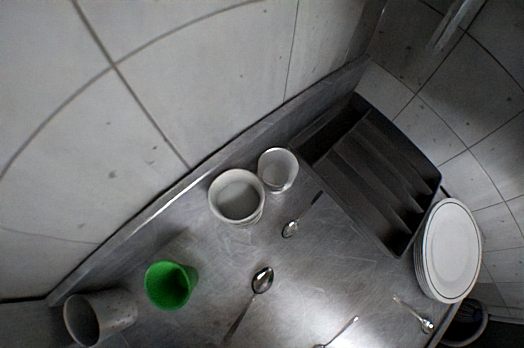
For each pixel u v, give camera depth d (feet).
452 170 1.221
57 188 0.414
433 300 0.952
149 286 0.837
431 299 0.959
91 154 0.454
